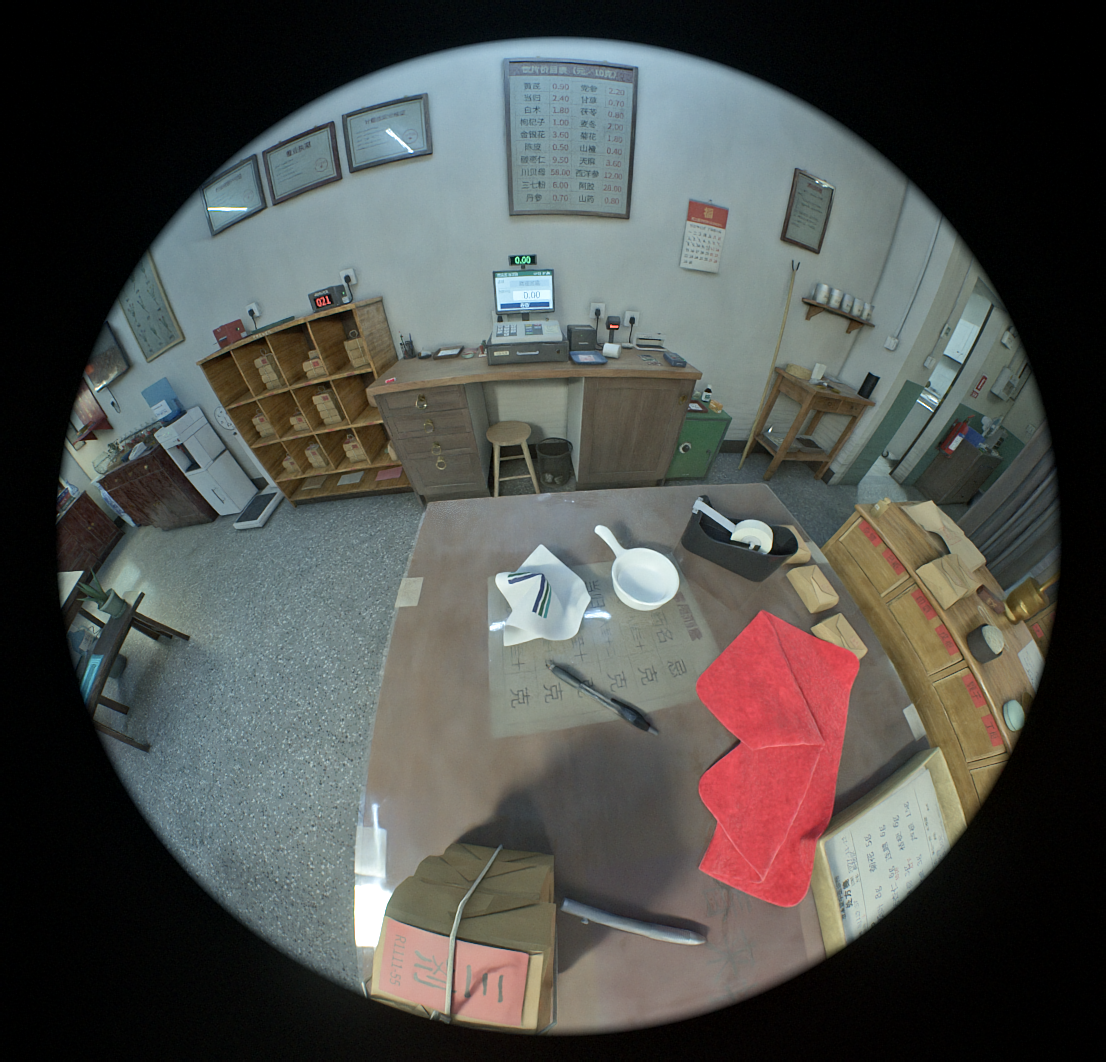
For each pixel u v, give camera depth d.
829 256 1.153
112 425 1.153
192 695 0.926
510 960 0.068
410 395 1.292
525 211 1.067
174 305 0.859
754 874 0.160
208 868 0.421
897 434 2.364
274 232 0.849
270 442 1.492
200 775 0.686
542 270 1.226
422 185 0.903
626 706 0.283
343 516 1.862
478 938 0.076
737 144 0.755
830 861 0.146
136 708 0.759
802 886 0.132
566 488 2.042
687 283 1.396
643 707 0.285
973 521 1.044
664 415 1.524
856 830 0.159
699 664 0.315
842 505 1.964
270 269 0.990
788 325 1.558
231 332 1.031
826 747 0.232
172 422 1.225
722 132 0.717
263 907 0.410
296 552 1.632
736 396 2.000
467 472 1.695
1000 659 0.302
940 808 0.138
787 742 0.231
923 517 0.612
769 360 1.769
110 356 0.762
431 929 0.076
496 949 0.072
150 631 1.035
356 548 1.661
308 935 0.395
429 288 1.315
